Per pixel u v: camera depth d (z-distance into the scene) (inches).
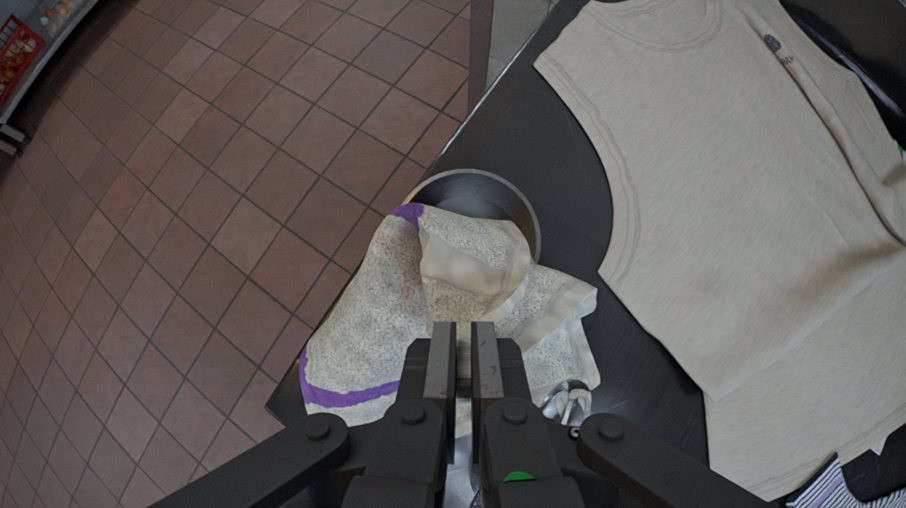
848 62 11.63
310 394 8.10
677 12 11.86
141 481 41.37
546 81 11.23
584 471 2.60
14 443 41.77
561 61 11.29
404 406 3.00
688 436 8.99
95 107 54.50
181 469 41.90
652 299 9.63
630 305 9.67
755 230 9.93
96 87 55.54
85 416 43.20
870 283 9.50
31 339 45.68
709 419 8.99
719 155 10.50
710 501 2.00
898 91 10.74
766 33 11.20
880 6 8.83
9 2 46.30
